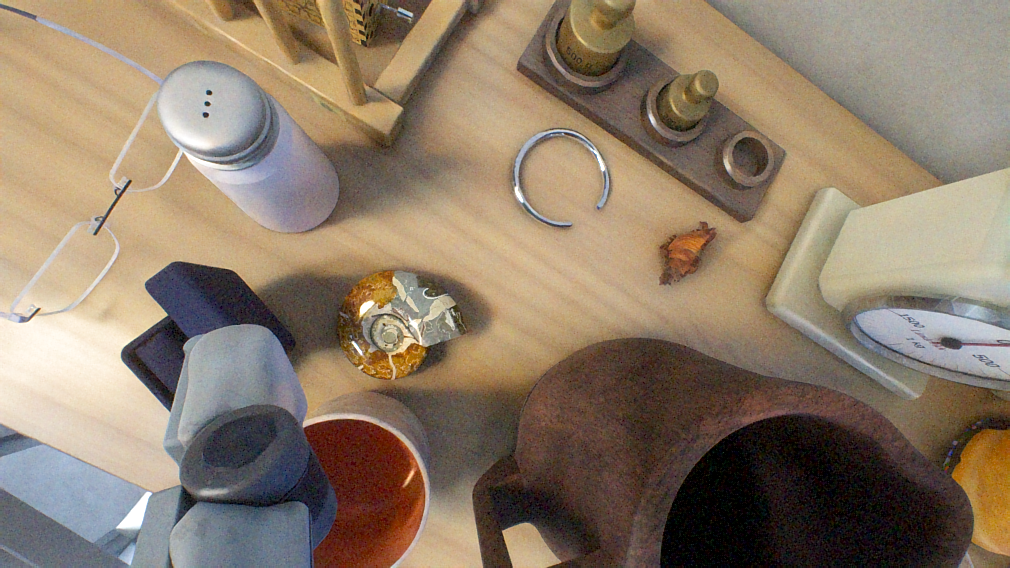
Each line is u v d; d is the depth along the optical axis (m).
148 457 0.258
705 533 0.243
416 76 0.283
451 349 0.294
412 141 0.295
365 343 0.266
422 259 0.293
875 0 0.294
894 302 0.263
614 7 0.250
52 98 0.256
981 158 0.354
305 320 0.278
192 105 0.171
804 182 0.354
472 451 0.294
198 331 0.196
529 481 0.216
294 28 0.284
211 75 0.173
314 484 0.059
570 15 0.270
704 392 0.153
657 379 0.181
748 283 0.340
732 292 0.337
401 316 0.266
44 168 0.254
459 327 0.271
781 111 0.353
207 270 0.216
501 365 0.301
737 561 0.212
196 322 0.196
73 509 0.970
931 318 0.268
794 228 0.350
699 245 0.304
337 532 0.256
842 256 0.308
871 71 0.337
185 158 0.268
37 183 0.253
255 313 0.229
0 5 0.226
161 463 0.259
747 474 0.236
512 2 0.313
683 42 0.338
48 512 0.961
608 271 0.318
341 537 0.252
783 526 0.202
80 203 0.257
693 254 0.306
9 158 0.251
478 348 0.298
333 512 0.064
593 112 0.310
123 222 0.261
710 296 0.333
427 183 0.296
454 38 0.304
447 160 0.299
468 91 0.304
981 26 0.278
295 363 0.276
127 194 0.262
